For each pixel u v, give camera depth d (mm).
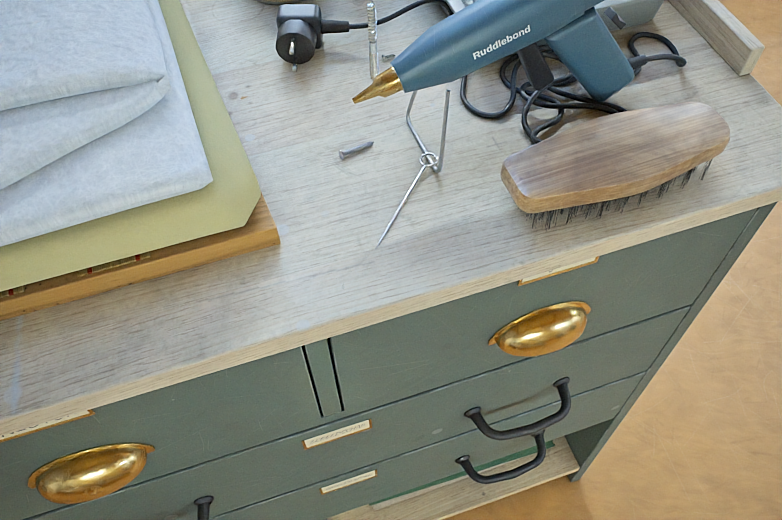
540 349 607
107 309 469
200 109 496
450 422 765
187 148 452
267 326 459
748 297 1483
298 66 611
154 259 468
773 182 525
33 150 426
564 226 503
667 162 482
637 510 1230
